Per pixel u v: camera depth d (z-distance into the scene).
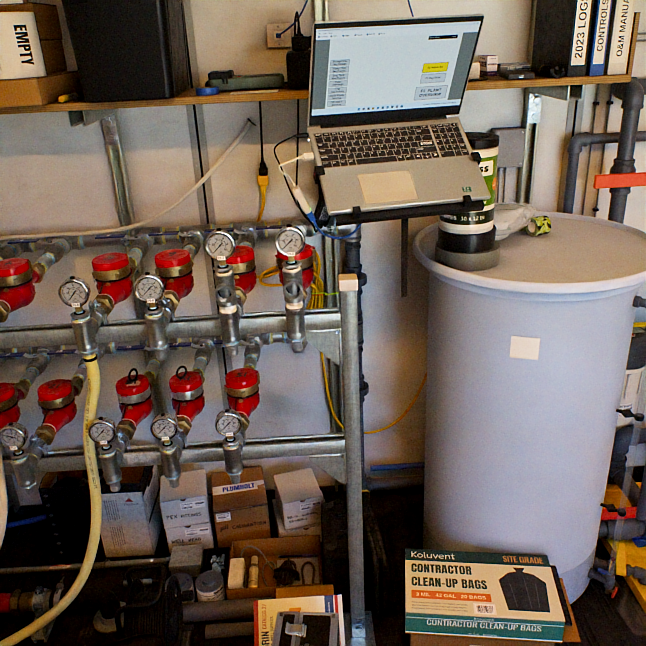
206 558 2.338
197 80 2.000
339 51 1.307
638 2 1.968
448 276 1.676
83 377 2.065
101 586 2.282
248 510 2.374
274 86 1.794
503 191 2.175
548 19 1.824
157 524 2.474
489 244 1.676
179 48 1.774
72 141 2.061
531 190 2.149
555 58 1.795
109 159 2.089
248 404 1.855
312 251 1.739
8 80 1.629
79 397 2.441
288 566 2.252
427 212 1.373
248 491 2.441
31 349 2.253
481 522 1.953
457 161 1.431
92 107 1.688
